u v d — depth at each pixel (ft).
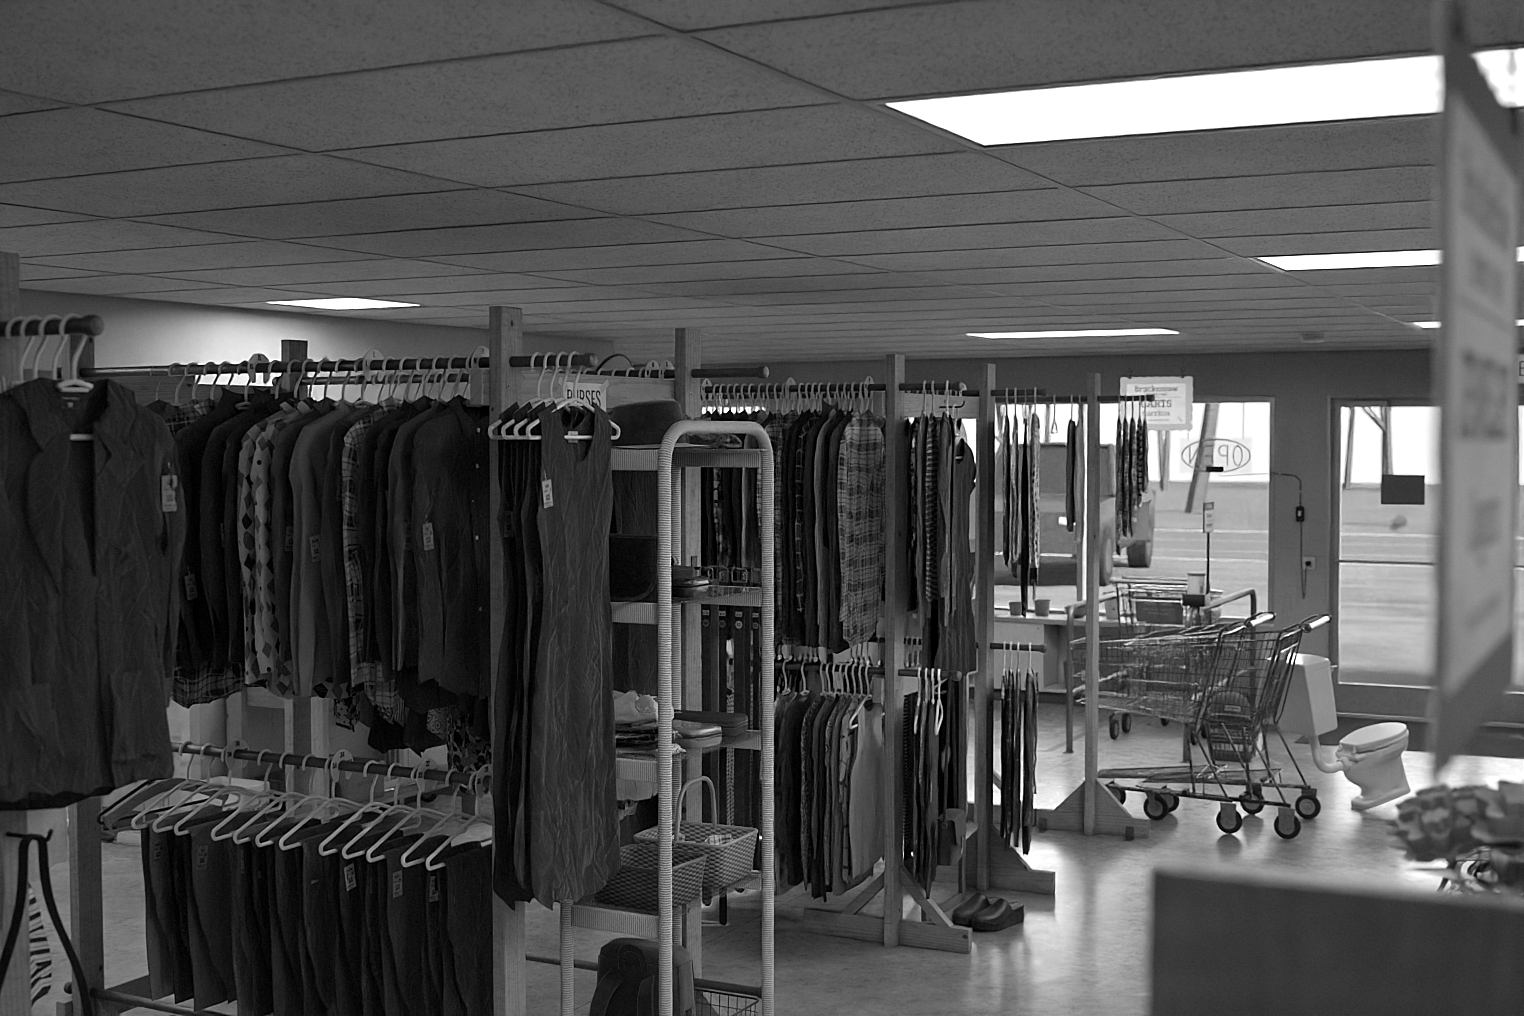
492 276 21.769
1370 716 39.787
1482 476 3.644
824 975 20.665
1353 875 25.317
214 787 16.298
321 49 9.046
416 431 14.373
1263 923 3.028
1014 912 22.797
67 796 10.128
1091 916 23.204
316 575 14.729
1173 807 29.580
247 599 14.934
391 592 14.201
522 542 14.118
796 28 8.628
